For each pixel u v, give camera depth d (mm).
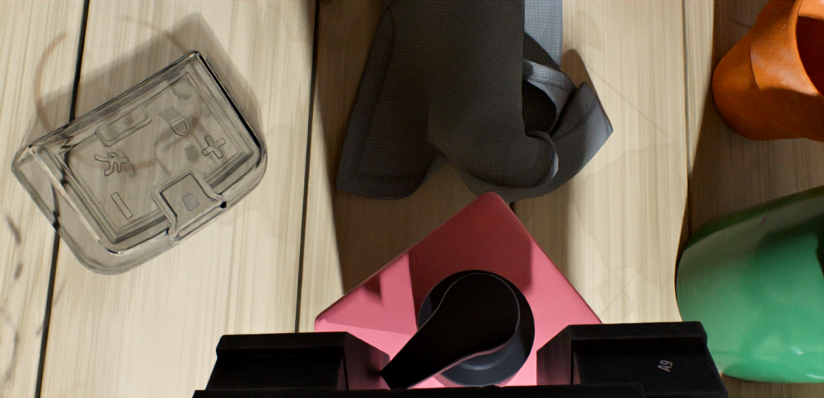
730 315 454
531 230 478
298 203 440
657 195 508
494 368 248
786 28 454
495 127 408
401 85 460
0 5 413
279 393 153
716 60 540
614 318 484
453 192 468
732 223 474
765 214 451
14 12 414
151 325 407
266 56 450
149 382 402
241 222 430
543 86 467
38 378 395
